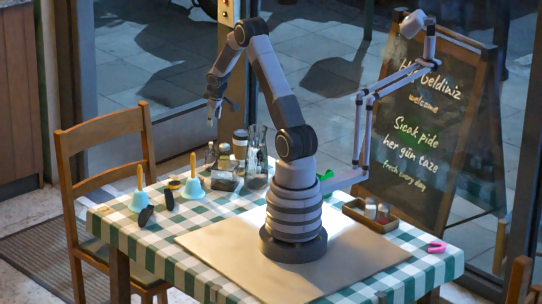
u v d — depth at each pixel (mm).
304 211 3344
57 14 5114
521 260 2568
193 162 3729
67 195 4012
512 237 3566
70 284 4667
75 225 4067
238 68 4303
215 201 3748
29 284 4671
